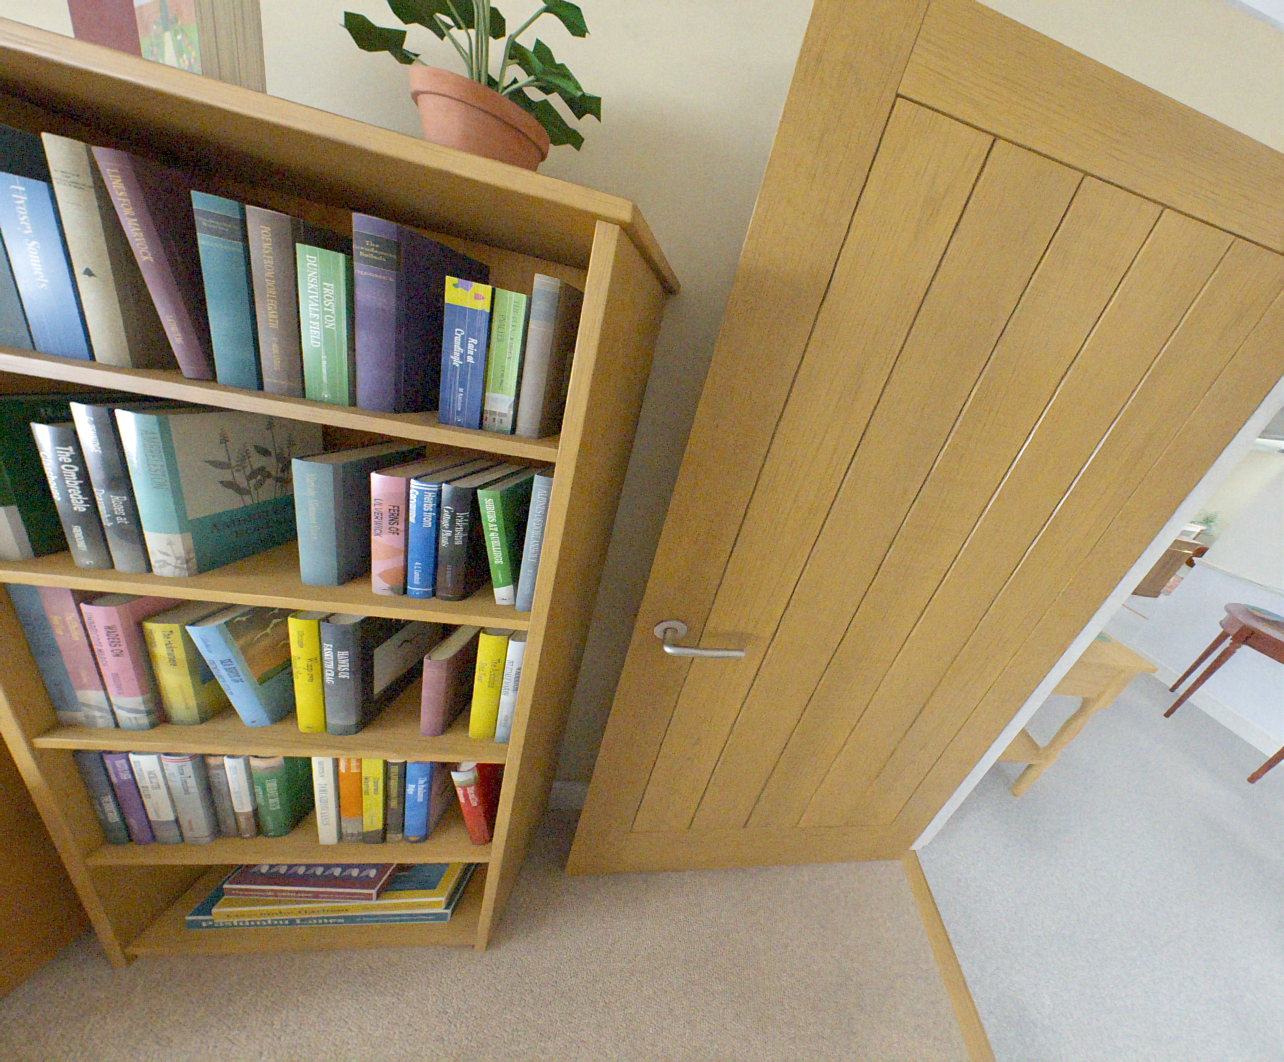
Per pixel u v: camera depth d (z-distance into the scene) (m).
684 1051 0.712
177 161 0.458
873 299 0.501
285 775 0.598
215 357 0.372
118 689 0.486
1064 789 1.445
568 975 0.770
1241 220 0.525
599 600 0.819
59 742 0.487
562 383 0.449
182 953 0.693
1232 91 0.589
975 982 0.885
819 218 0.457
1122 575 0.763
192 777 0.556
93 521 0.409
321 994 0.690
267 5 0.456
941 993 0.856
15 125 0.357
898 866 1.080
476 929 0.764
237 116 0.288
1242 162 0.496
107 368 0.353
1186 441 0.656
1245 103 0.597
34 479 0.408
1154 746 1.778
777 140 0.423
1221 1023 0.906
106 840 0.589
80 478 0.392
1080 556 0.728
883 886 1.027
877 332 0.518
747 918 0.908
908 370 0.544
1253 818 1.501
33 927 0.606
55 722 0.498
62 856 0.558
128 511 0.409
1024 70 0.429
